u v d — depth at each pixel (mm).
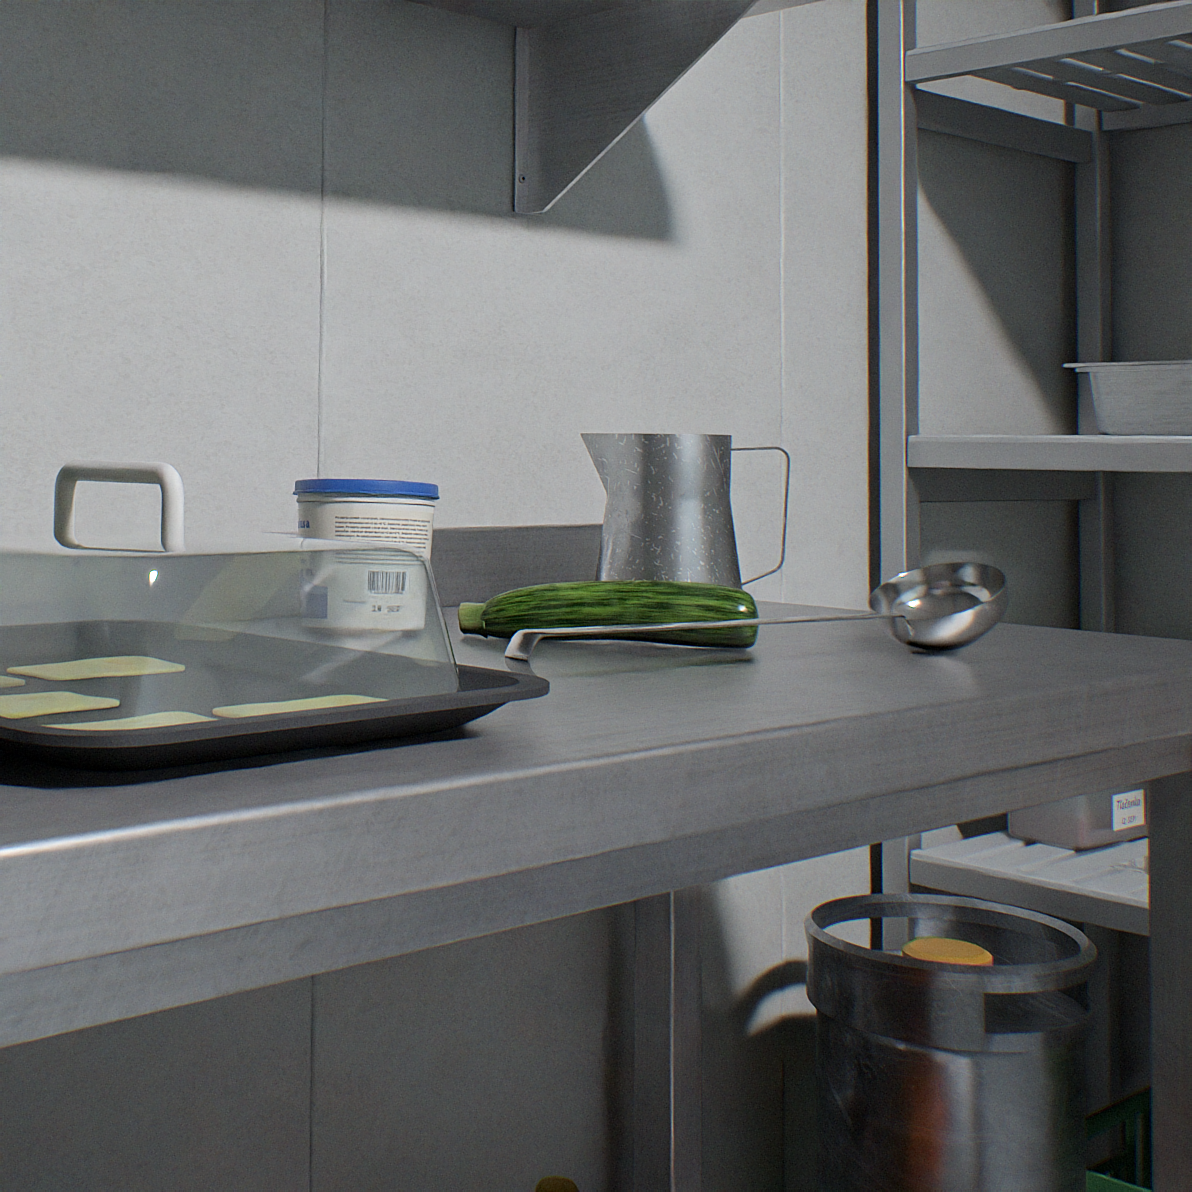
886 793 822
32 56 1159
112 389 1190
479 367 1411
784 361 1669
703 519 1220
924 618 1115
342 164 1327
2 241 1140
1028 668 999
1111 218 2004
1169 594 1935
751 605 1062
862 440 1746
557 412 1467
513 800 665
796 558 1670
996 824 1878
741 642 1061
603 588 1088
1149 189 1972
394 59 1364
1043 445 1599
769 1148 1613
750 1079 1599
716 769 742
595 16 1398
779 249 1670
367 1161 1308
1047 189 1993
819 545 1694
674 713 811
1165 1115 1106
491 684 786
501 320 1429
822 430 1704
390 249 1355
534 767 675
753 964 1607
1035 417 1959
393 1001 1330
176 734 622
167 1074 1199
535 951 1429
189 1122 1209
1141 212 1978
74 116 1178
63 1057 1148
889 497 1717
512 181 1443
